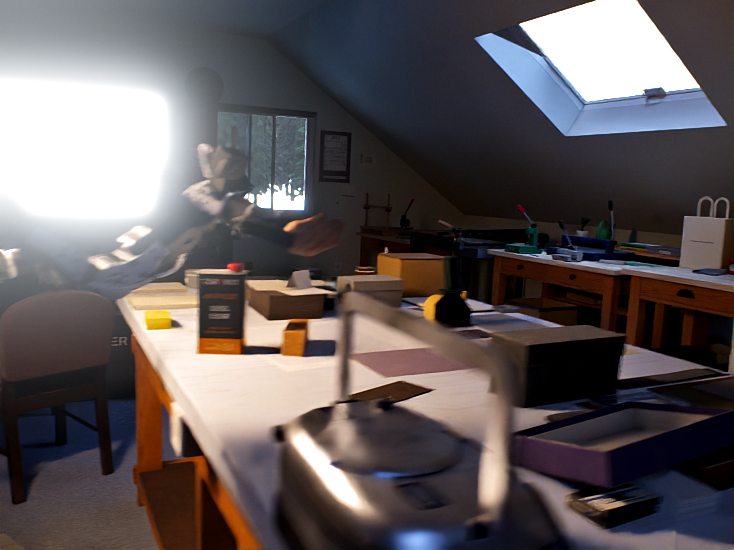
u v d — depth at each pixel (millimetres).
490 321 2052
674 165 3957
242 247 6081
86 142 5382
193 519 2086
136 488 2574
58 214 5332
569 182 4988
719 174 3766
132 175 5581
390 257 2495
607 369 1318
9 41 5012
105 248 5545
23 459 2777
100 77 5344
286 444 701
